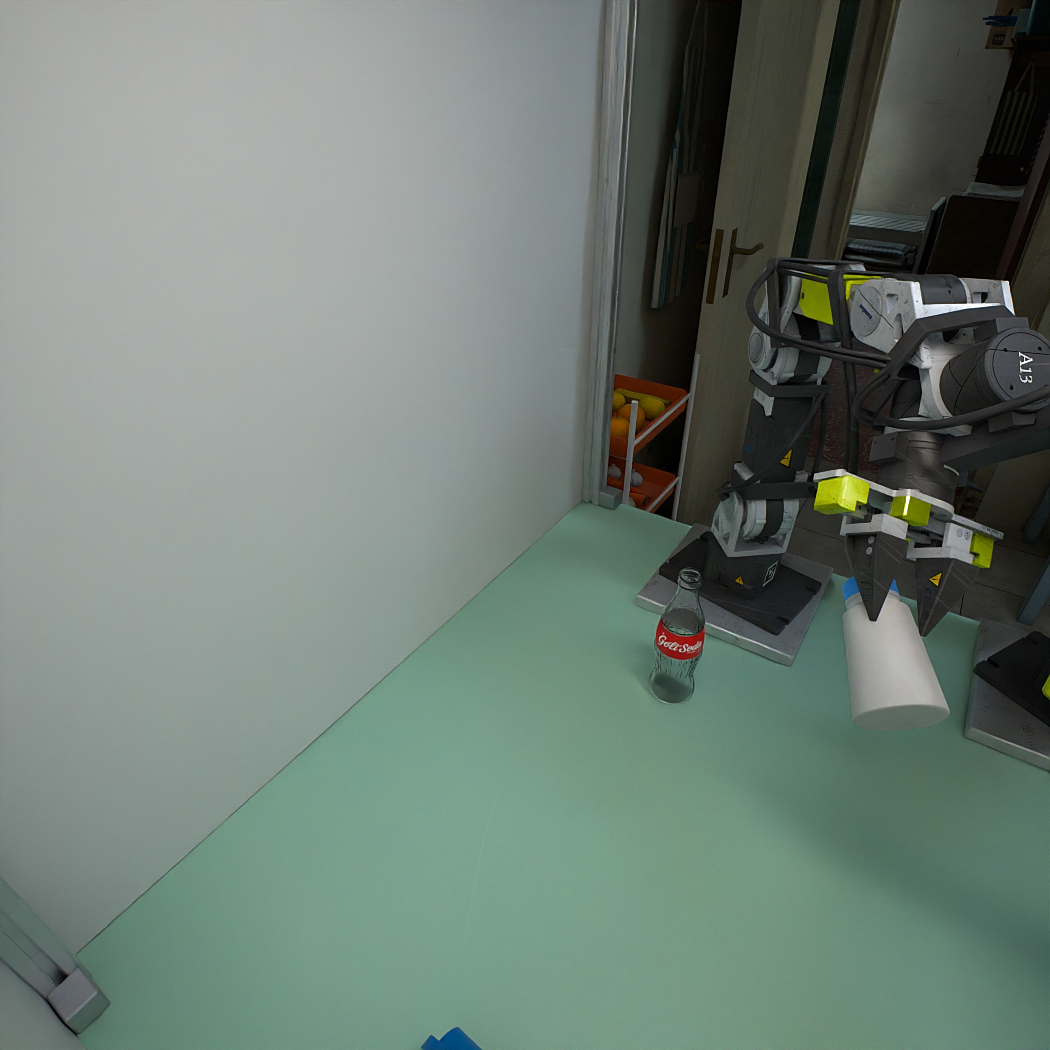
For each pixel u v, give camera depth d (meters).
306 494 0.580
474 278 0.679
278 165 0.458
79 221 0.366
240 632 0.565
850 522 0.490
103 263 0.384
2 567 0.389
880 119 5.899
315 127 0.472
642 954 0.522
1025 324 0.416
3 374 0.359
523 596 0.892
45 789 0.455
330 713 0.706
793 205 2.234
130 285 0.401
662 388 1.842
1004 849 0.588
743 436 2.663
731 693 0.748
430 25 0.528
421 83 0.540
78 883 0.501
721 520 0.832
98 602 0.448
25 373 0.368
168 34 0.372
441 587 0.814
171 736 0.536
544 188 0.731
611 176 0.807
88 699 0.463
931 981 0.500
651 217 1.892
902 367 0.477
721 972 0.510
